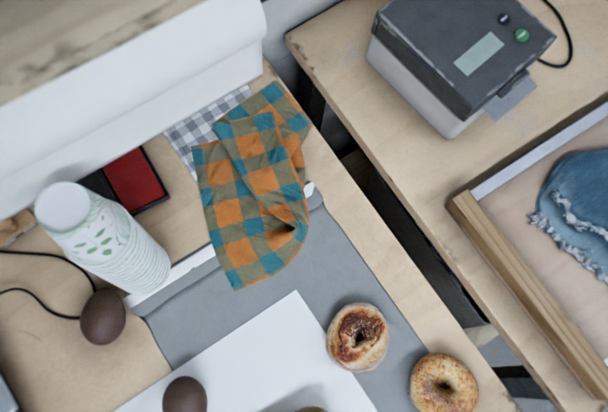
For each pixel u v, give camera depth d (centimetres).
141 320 92.8
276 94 103.7
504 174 99.1
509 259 93.0
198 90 68.8
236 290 94.5
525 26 93.4
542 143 102.2
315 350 92.5
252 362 91.6
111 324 87.3
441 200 100.2
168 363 91.3
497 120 95.3
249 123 101.8
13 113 55.8
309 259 96.4
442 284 151.8
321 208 98.7
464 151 102.7
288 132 101.2
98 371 90.6
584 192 98.8
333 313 94.4
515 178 100.3
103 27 38.9
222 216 97.5
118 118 63.9
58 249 95.1
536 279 92.4
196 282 94.4
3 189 63.1
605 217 97.8
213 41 61.2
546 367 93.9
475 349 94.0
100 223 65.1
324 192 99.6
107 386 90.1
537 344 94.7
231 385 90.6
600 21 110.4
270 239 94.9
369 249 97.4
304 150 101.4
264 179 98.2
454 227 99.0
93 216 63.4
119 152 70.4
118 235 69.8
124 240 71.6
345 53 106.5
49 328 91.9
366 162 175.9
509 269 92.6
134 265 78.2
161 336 92.3
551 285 95.8
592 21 110.4
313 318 93.8
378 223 98.6
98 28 38.9
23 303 92.7
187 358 91.6
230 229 96.9
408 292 95.8
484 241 93.7
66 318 92.1
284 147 99.5
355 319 91.0
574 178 99.1
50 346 91.2
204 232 96.8
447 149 102.6
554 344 93.0
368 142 102.3
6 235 93.6
